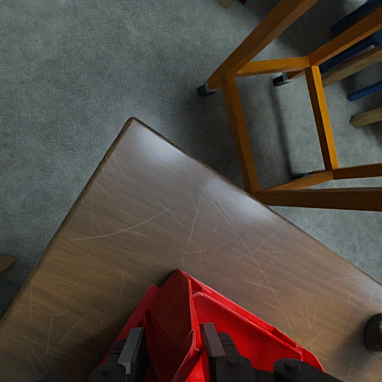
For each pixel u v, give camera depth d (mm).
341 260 217
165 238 170
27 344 145
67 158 851
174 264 172
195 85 991
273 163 1097
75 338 153
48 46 834
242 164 834
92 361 155
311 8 1169
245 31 1061
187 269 174
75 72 860
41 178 827
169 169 171
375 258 1282
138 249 165
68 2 853
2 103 794
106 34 891
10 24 801
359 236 1248
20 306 144
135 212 164
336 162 935
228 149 1032
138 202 165
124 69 909
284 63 868
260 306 192
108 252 159
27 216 813
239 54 703
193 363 103
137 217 165
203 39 1003
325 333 211
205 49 1005
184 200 174
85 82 869
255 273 191
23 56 812
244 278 188
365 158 1264
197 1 996
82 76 866
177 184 173
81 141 864
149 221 167
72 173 855
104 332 158
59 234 151
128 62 914
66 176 850
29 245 815
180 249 173
